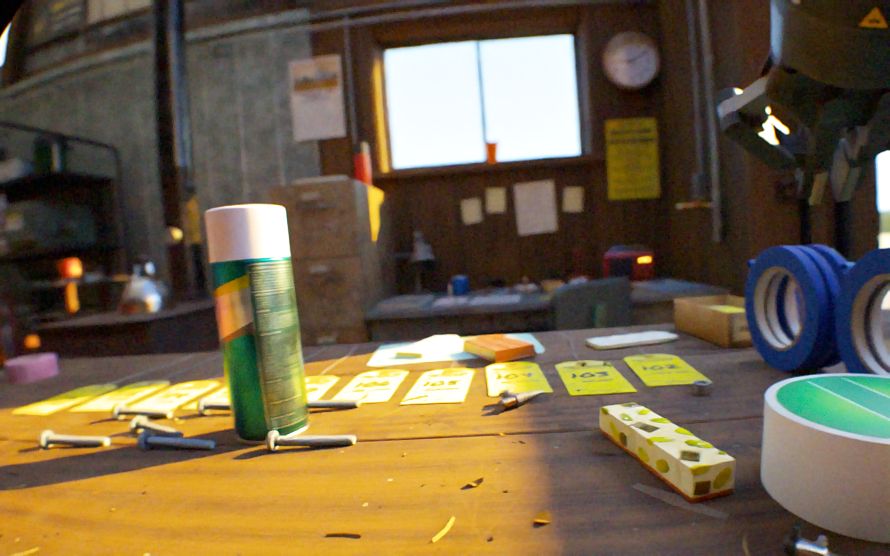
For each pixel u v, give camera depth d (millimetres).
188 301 1979
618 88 2488
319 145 2605
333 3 2641
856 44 146
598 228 2590
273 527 240
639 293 1924
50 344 1471
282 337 361
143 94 2611
